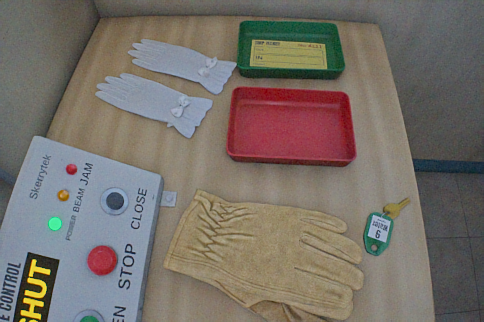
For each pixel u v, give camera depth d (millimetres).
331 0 631
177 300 397
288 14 673
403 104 917
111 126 536
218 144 515
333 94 528
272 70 556
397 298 392
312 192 472
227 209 417
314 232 399
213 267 380
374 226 440
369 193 469
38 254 328
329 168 491
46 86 528
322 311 375
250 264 381
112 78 588
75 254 354
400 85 844
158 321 383
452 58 733
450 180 1282
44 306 309
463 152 1140
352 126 488
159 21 675
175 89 575
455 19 629
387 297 393
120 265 380
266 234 399
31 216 340
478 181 1275
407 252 423
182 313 389
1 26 395
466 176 1289
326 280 370
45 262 329
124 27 669
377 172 486
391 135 520
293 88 572
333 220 408
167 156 505
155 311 390
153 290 403
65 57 579
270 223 406
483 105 880
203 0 653
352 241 397
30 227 335
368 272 411
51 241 343
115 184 418
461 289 1053
